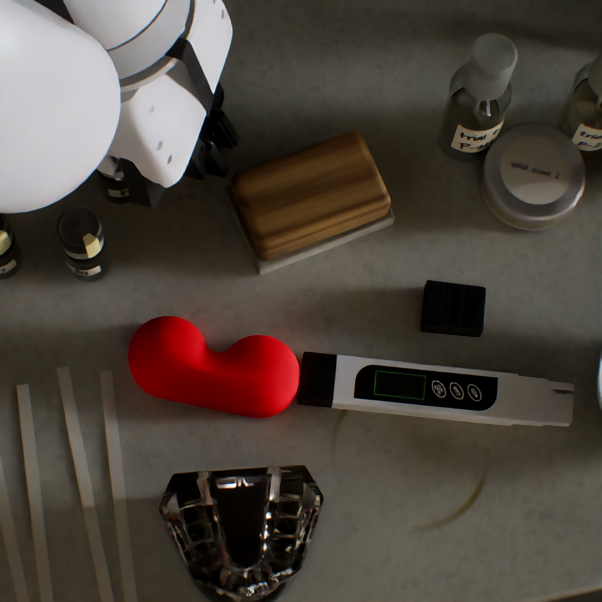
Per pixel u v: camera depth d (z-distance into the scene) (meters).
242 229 0.860
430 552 0.822
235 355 0.826
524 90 0.903
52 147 0.540
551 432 0.845
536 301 0.866
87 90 0.544
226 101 0.892
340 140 0.852
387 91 0.899
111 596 0.806
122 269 0.860
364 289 0.863
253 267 0.864
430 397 0.833
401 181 0.883
